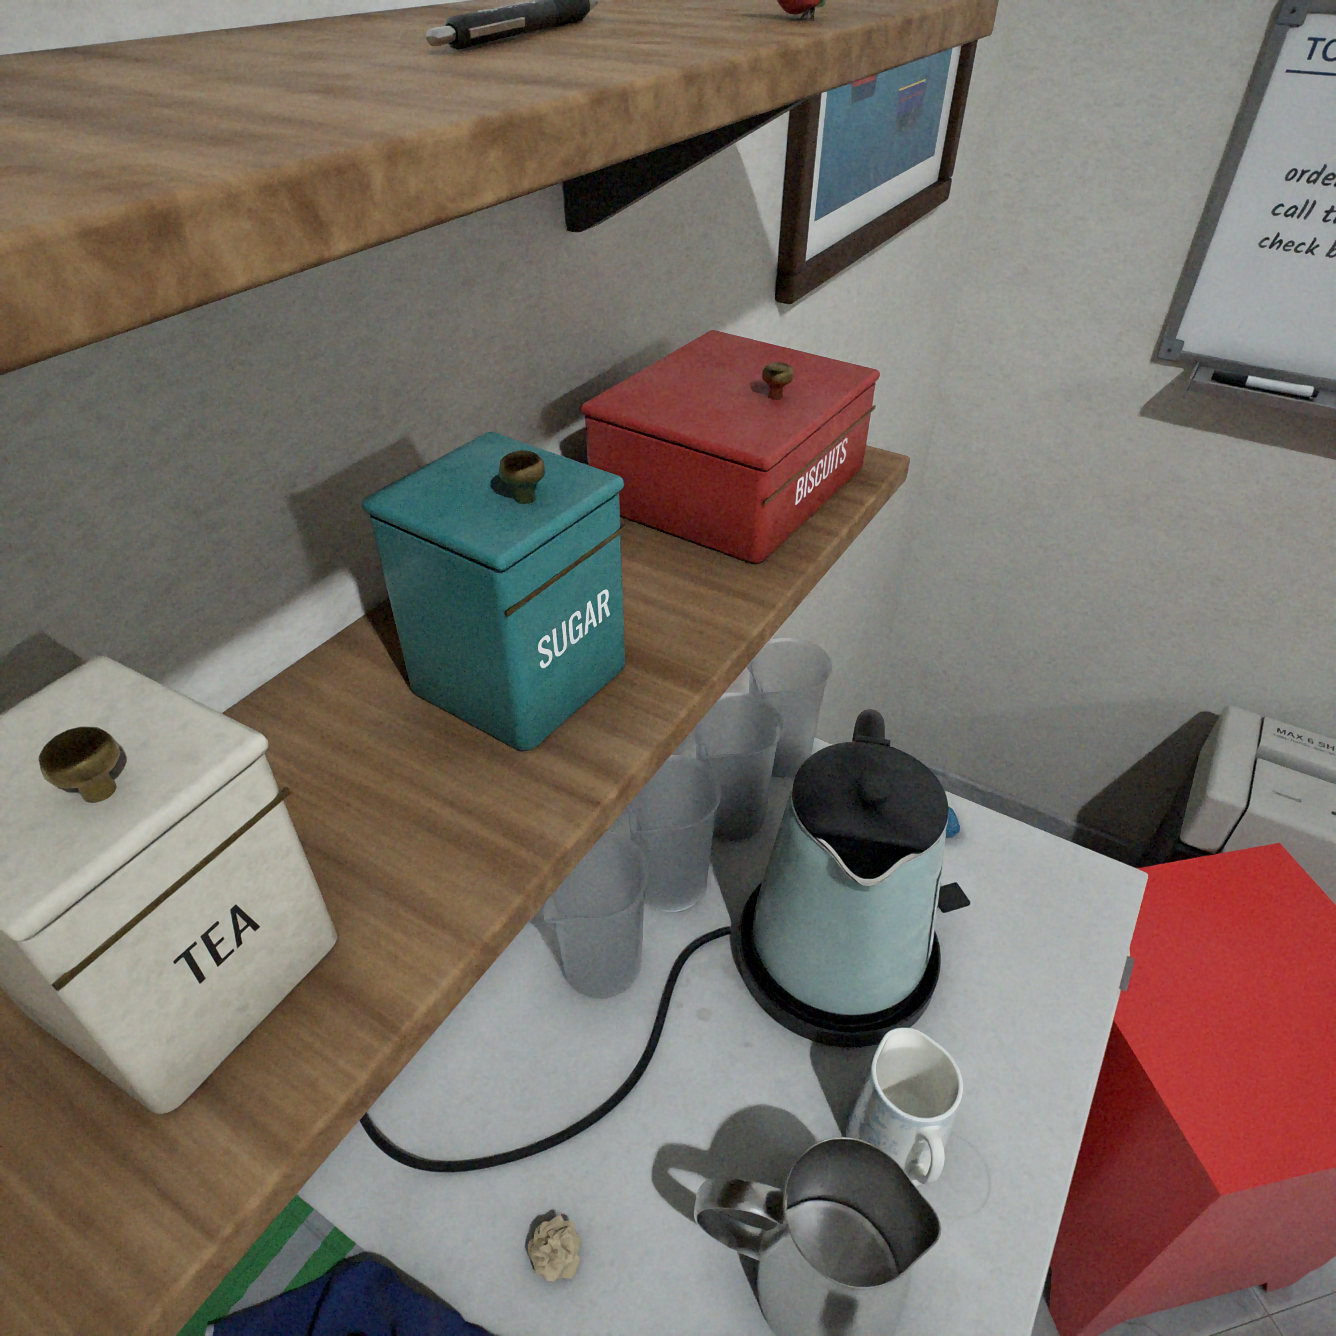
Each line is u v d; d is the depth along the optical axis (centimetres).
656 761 49.2
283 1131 33.4
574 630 46.8
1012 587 176.9
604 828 46.3
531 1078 75.3
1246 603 155.3
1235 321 132.8
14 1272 29.9
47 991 29.0
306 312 46.5
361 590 56.7
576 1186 69.1
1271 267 127.1
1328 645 152.1
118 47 33.5
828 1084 75.0
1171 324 137.0
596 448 63.5
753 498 58.2
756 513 58.7
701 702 51.9
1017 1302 63.5
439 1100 73.9
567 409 68.6
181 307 18.7
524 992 81.2
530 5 36.5
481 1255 65.5
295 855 34.9
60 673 42.0
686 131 31.6
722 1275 64.7
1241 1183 98.3
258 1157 32.7
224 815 31.0
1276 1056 109.0
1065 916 87.4
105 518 41.3
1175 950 119.9
